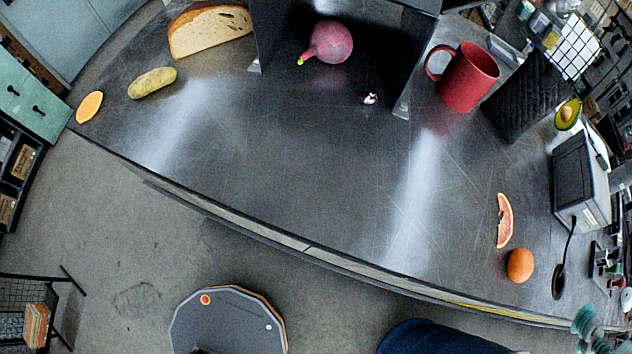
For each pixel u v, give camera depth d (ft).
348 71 1.115
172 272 4.051
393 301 3.406
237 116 1.087
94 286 4.075
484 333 2.713
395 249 0.801
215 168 1.007
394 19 1.265
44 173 5.472
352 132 0.990
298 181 0.943
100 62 6.964
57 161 5.518
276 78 1.144
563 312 0.417
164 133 1.112
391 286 1.746
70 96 6.585
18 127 4.349
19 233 4.867
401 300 3.385
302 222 0.886
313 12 1.341
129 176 4.894
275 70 1.166
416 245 0.792
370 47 1.170
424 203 0.843
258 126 1.054
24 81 3.867
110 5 6.720
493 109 0.836
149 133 1.127
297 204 0.912
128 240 4.367
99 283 4.091
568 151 0.586
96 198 4.827
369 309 3.429
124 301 3.915
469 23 1.245
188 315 2.988
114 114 1.227
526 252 0.573
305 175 0.948
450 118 0.957
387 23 1.250
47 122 5.202
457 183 0.846
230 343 2.793
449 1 0.578
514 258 0.611
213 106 1.128
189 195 1.307
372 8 1.326
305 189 0.929
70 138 5.739
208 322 2.930
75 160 5.373
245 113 1.088
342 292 3.606
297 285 3.748
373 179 0.907
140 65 1.360
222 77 1.193
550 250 0.603
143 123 1.158
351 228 0.854
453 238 0.772
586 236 0.499
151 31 1.519
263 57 1.082
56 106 5.336
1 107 3.396
